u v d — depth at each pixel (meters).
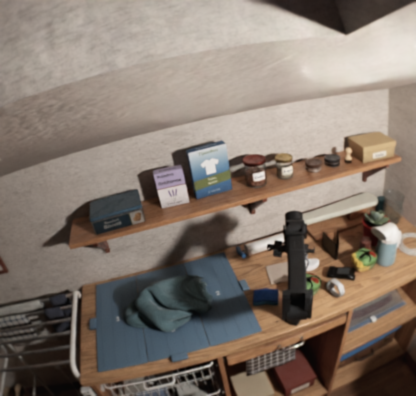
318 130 1.478
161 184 1.317
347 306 1.212
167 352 1.183
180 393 1.508
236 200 1.329
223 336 1.210
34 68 0.277
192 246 1.621
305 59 0.432
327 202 1.683
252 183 1.377
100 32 0.282
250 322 1.244
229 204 1.317
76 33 0.279
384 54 0.454
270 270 1.475
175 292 1.344
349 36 0.319
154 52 0.293
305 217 1.579
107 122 0.655
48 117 0.414
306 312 0.898
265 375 1.720
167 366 1.133
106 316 1.382
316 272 1.410
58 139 0.688
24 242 1.414
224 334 1.218
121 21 0.283
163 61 0.305
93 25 0.280
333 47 0.372
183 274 1.547
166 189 1.331
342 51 0.403
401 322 1.492
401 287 1.684
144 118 0.766
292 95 1.018
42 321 1.501
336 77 0.705
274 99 1.049
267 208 1.614
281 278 1.420
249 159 1.362
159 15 0.288
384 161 1.402
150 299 1.324
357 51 0.413
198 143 1.388
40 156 0.959
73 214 1.409
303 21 0.308
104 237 1.265
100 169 1.345
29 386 1.909
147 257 1.595
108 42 0.285
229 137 1.404
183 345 1.202
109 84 0.340
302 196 1.628
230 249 1.652
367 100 1.457
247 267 1.522
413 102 1.301
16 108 0.306
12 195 1.301
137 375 1.123
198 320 1.298
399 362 1.718
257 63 0.410
